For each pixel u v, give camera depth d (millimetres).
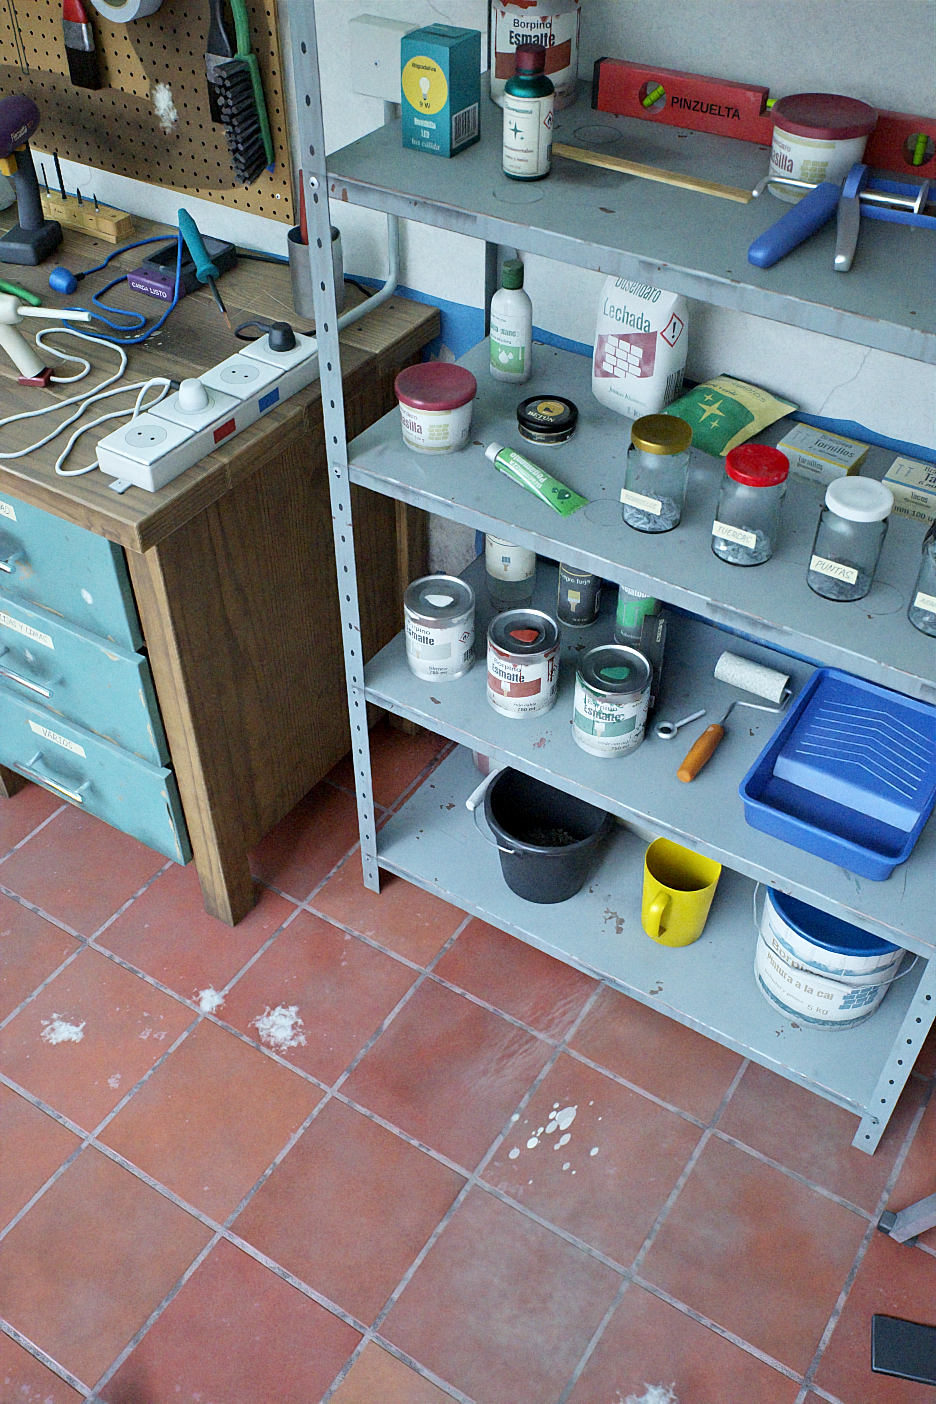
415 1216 1791
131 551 1638
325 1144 1868
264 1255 1752
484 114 1477
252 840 2127
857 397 1627
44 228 2014
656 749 1776
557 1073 1951
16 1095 1924
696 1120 1897
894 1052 1691
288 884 2211
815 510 1533
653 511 1465
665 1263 1745
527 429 1631
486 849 2137
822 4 1381
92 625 1764
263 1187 1821
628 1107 1911
